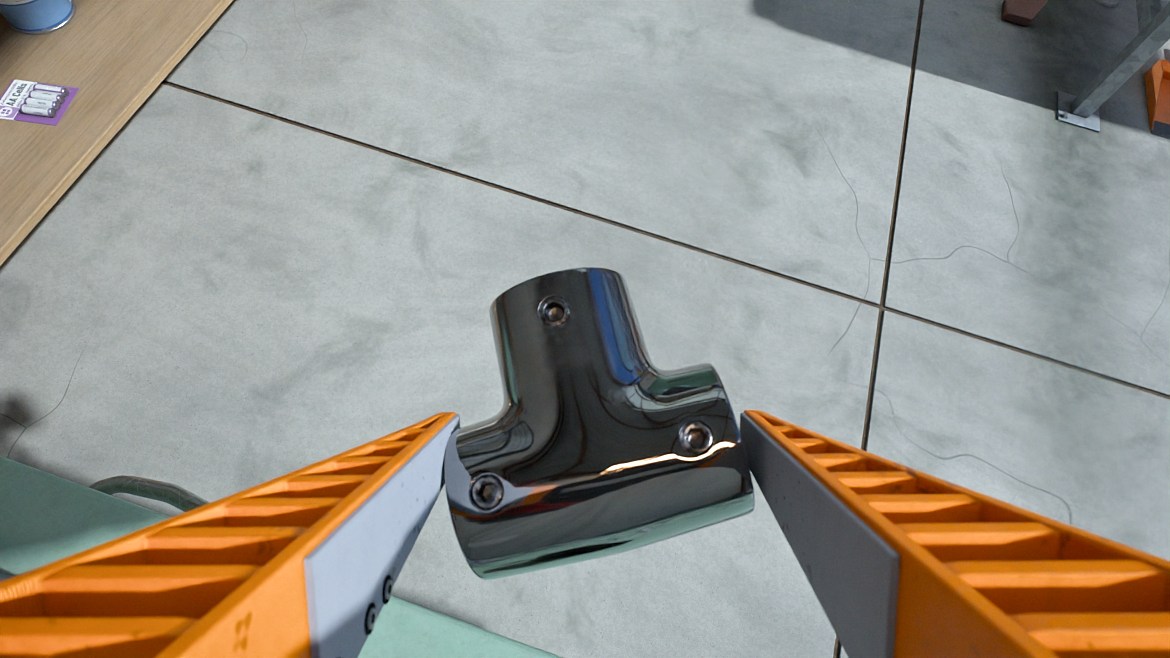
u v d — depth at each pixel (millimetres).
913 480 109
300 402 1116
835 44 1626
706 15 1633
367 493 104
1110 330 1320
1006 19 1716
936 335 1281
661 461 140
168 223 1247
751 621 1024
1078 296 1351
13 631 63
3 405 1072
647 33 1587
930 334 1281
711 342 1233
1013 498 1148
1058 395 1245
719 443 140
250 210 1275
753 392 1195
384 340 1179
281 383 1128
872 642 86
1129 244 1423
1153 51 1403
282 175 1317
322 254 1245
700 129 1465
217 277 1206
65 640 62
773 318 1267
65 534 314
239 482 1051
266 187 1301
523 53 1522
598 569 1038
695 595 1034
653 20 1609
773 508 135
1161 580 73
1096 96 1524
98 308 1160
